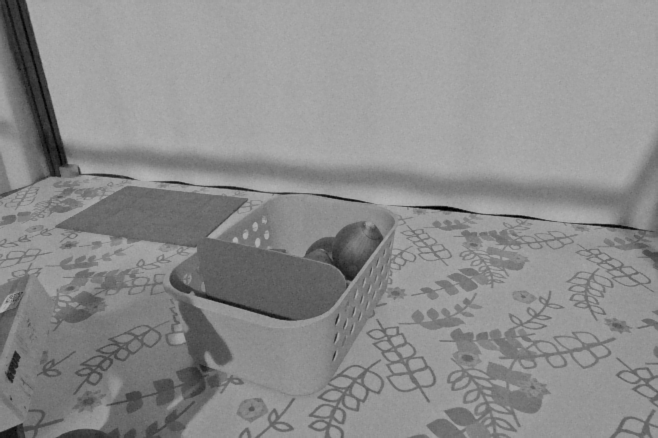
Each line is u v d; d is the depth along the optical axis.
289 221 0.753
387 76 0.867
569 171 0.850
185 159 1.075
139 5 0.958
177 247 0.830
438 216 0.922
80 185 1.102
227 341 0.516
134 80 1.021
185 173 1.094
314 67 0.918
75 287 0.724
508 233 0.855
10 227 0.912
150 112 1.051
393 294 0.693
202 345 0.540
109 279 0.743
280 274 0.544
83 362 0.578
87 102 1.097
